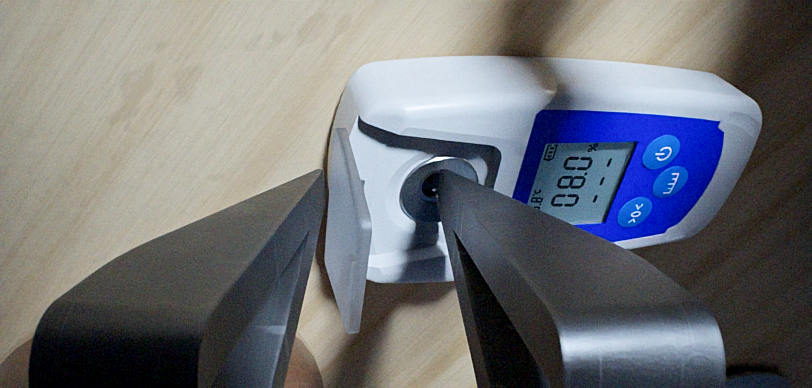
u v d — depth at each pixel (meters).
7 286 0.157
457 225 0.127
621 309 0.075
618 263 0.088
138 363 0.071
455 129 0.131
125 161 0.144
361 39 0.140
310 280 0.182
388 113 0.127
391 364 0.215
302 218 0.123
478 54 0.150
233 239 0.097
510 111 0.132
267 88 0.142
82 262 0.158
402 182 0.144
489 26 0.147
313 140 0.153
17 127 0.133
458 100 0.129
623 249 0.093
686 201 0.171
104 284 0.079
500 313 0.118
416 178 0.144
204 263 0.087
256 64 0.138
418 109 0.126
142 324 0.072
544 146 0.146
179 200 0.154
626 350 0.072
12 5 0.119
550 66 0.147
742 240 0.223
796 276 0.247
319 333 0.196
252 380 0.108
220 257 0.090
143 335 0.071
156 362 0.071
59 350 0.071
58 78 0.129
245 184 0.156
